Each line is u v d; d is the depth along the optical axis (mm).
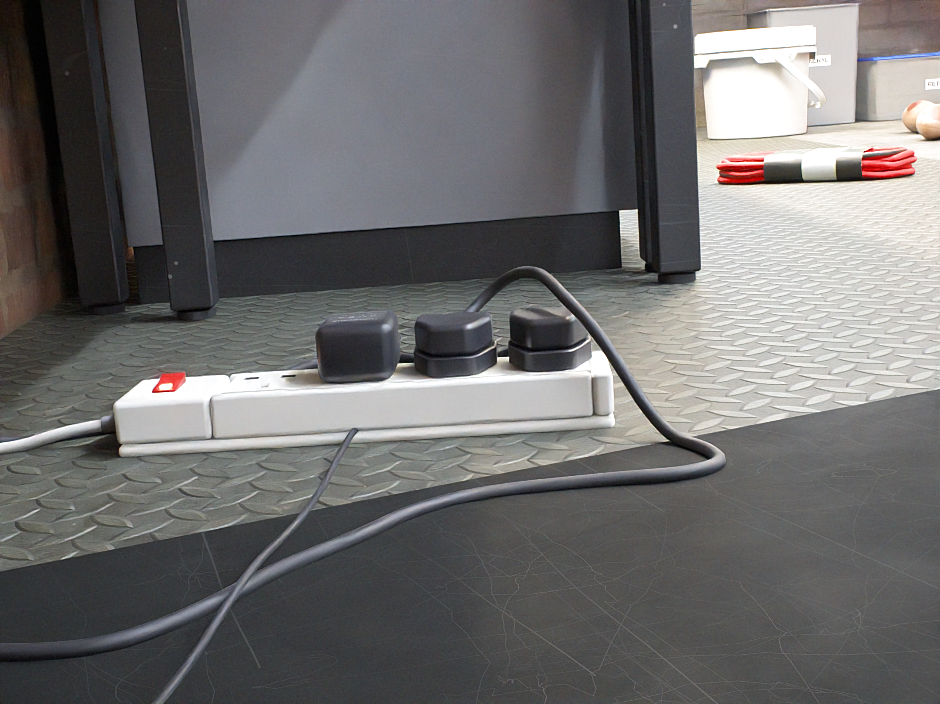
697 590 520
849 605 496
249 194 1351
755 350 945
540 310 797
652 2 1203
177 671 475
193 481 721
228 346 1106
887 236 1473
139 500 694
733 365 903
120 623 529
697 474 660
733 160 2244
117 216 1323
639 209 1338
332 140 1344
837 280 1212
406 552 585
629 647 473
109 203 1296
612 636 483
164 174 1216
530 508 633
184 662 481
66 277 1462
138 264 1365
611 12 1330
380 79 1334
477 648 481
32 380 1024
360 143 1346
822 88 3831
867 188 2002
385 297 1303
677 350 964
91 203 1293
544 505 635
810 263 1322
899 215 1650
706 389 842
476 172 1355
